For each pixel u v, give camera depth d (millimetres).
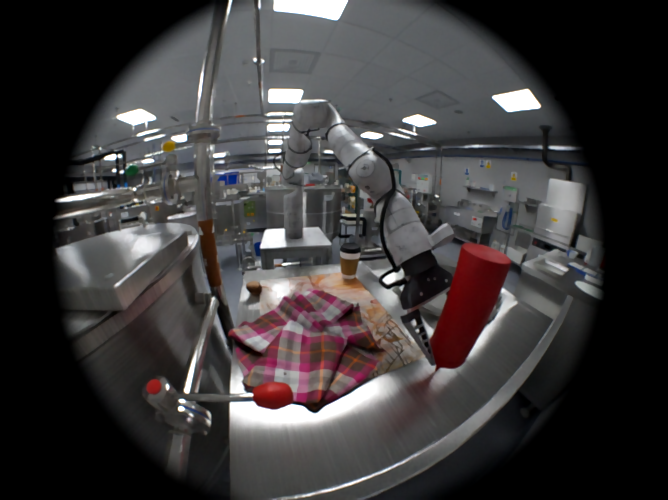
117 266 171
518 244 2976
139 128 2381
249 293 543
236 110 3090
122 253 216
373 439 184
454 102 2184
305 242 885
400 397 250
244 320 429
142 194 291
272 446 169
